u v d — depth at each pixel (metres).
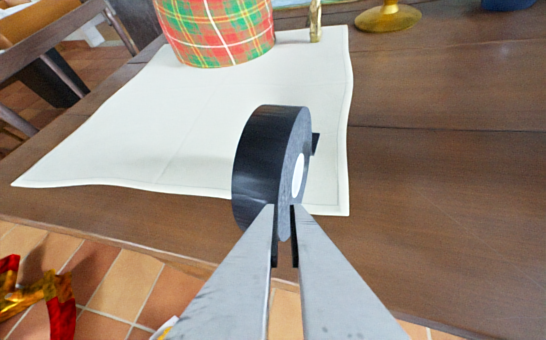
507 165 0.165
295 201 0.144
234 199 0.109
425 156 0.182
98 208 0.205
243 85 0.297
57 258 1.059
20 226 1.224
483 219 0.145
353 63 0.287
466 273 0.128
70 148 0.272
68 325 0.861
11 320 0.918
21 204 0.225
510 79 0.220
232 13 0.284
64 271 1.011
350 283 0.053
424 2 0.366
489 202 0.151
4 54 0.579
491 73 0.231
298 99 0.257
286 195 0.115
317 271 0.057
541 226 0.138
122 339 0.805
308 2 0.447
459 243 0.138
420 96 0.227
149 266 0.957
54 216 0.208
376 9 0.350
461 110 0.206
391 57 0.281
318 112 0.237
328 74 0.279
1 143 1.803
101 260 1.013
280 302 0.793
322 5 0.435
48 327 0.876
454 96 0.219
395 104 0.226
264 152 0.101
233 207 0.112
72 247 1.083
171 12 0.297
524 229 0.138
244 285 0.054
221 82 0.312
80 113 0.326
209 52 0.319
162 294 0.877
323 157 0.197
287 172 0.108
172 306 0.844
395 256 0.140
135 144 0.256
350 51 0.308
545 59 0.229
